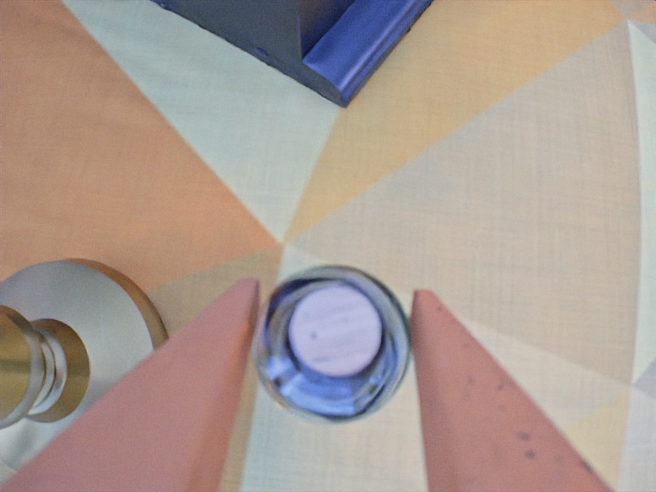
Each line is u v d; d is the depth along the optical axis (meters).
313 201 0.200
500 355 0.187
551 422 0.074
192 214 0.199
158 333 0.182
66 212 0.198
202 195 0.200
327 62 0.193
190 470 0.064
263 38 0.194
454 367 0.087
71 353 0.161
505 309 0.192
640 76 0.219
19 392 0.127
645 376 0.186
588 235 0.199
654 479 0.175
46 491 0.056
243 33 0.200
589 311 0.192
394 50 0.218
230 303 0.104
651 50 0.224
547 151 0.208
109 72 0.214
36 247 0.195
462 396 0.080
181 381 0.079
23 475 0.057
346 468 0.177
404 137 0.208
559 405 0.183
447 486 0.068
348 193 0.201
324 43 0.196
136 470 0.061
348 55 0.196
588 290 0.194
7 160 0.204
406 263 0.195
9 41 0.219
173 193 0.201
